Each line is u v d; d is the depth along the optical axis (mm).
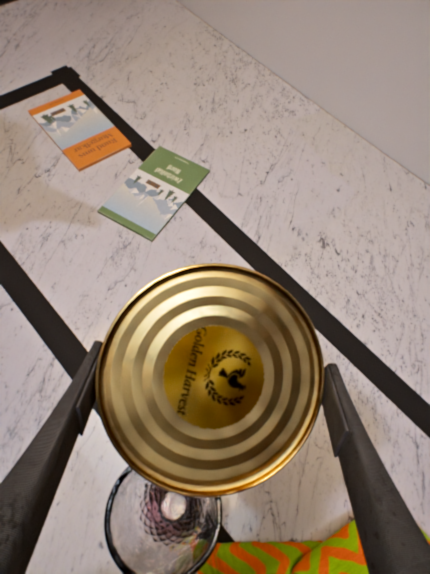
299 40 719
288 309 139
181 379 132
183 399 132
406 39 581
